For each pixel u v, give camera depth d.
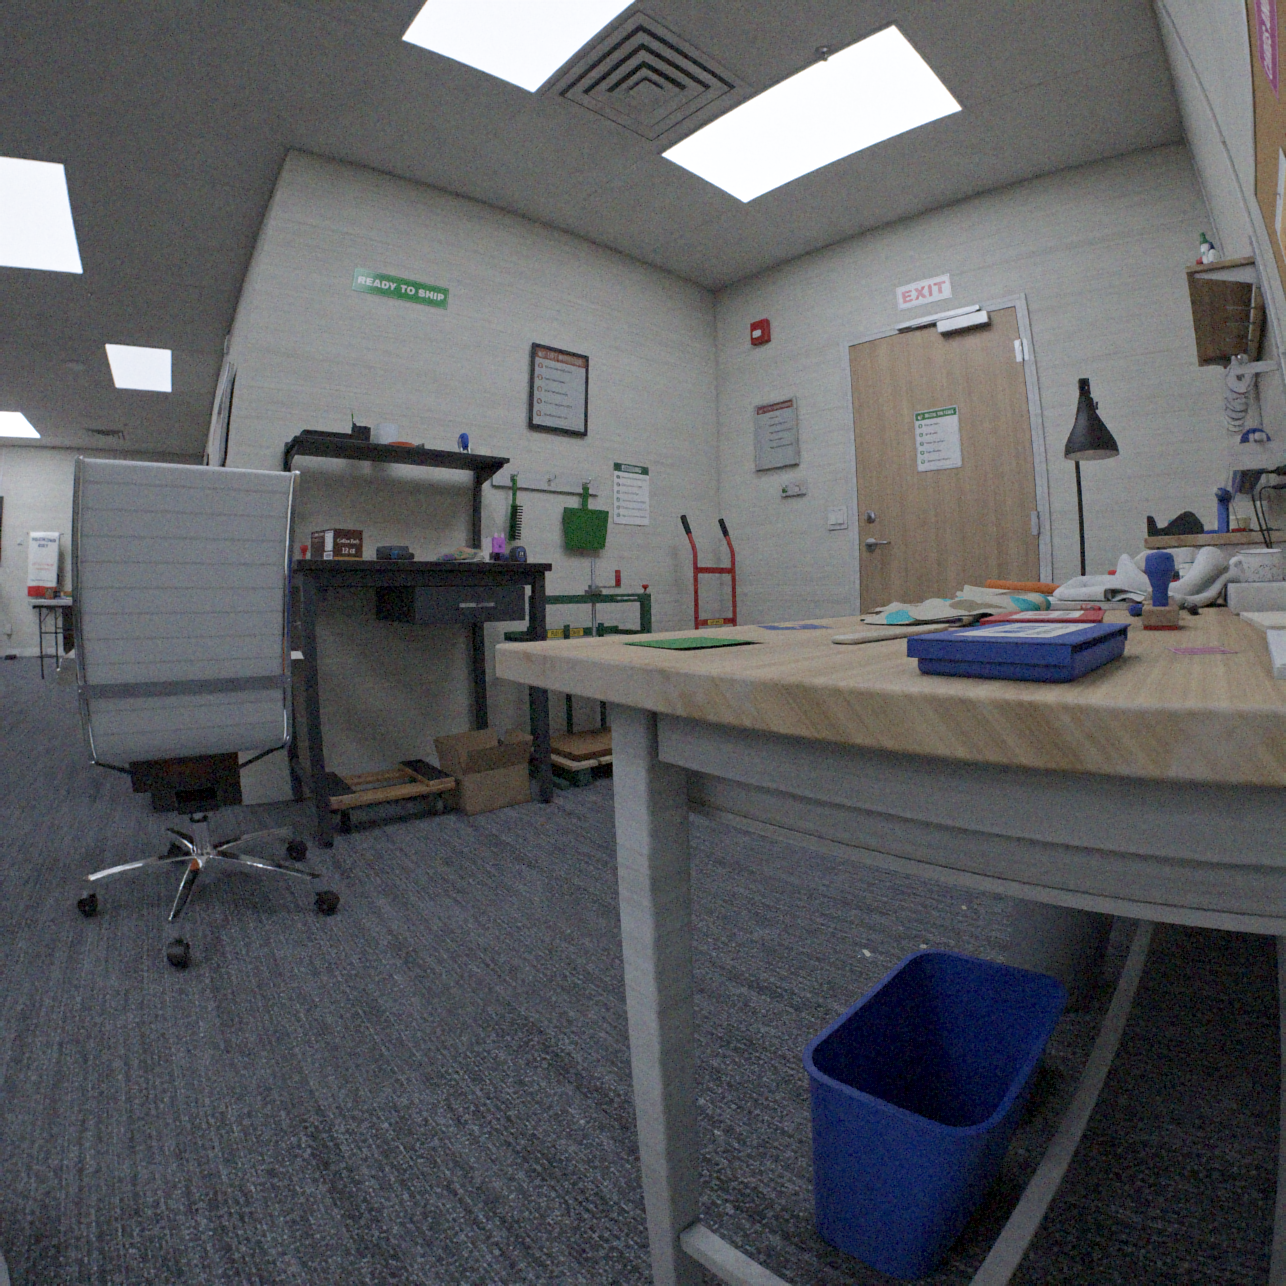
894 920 1.325
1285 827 0.165
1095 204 2.200
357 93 1.772
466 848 1.778
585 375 3.111
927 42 1.661
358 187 2.233
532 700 2.559
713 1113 0.740
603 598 2.808
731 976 1.138
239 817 1.779
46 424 4.605
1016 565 2.561
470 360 2.677
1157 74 1.539
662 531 3.491
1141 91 1.654
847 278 3.162
